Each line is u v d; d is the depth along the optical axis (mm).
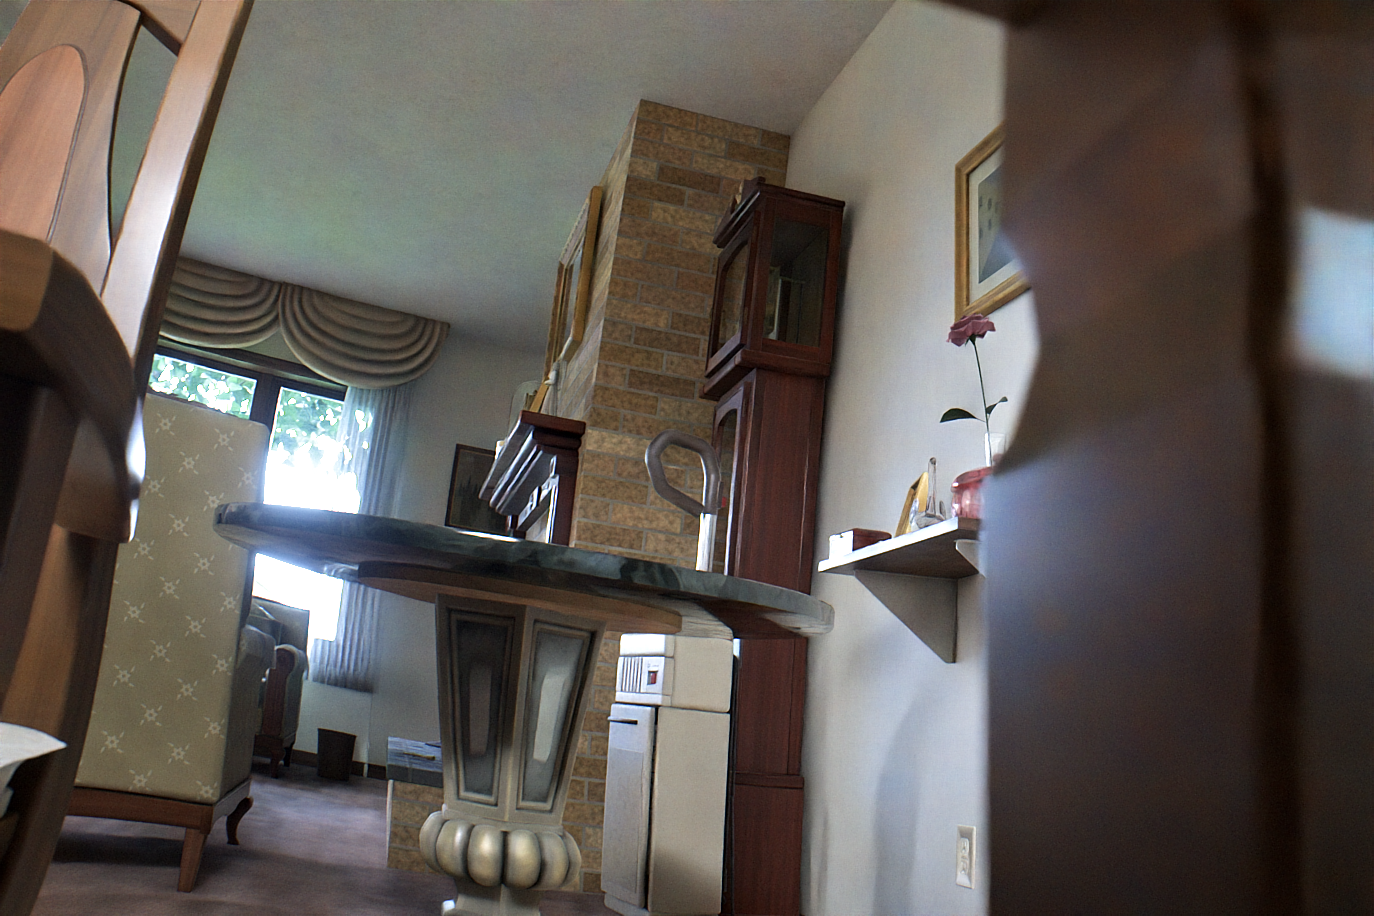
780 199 3272
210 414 2320
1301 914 81
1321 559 95
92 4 727
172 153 676
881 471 2730
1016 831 119
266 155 4460
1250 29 119
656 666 2081
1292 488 97
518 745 1033
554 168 4463
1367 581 96
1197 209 124
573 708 1097
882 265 3044
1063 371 141
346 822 3332
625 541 3356
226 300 5571
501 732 1035
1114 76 140
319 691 5200
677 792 1966
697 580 979
